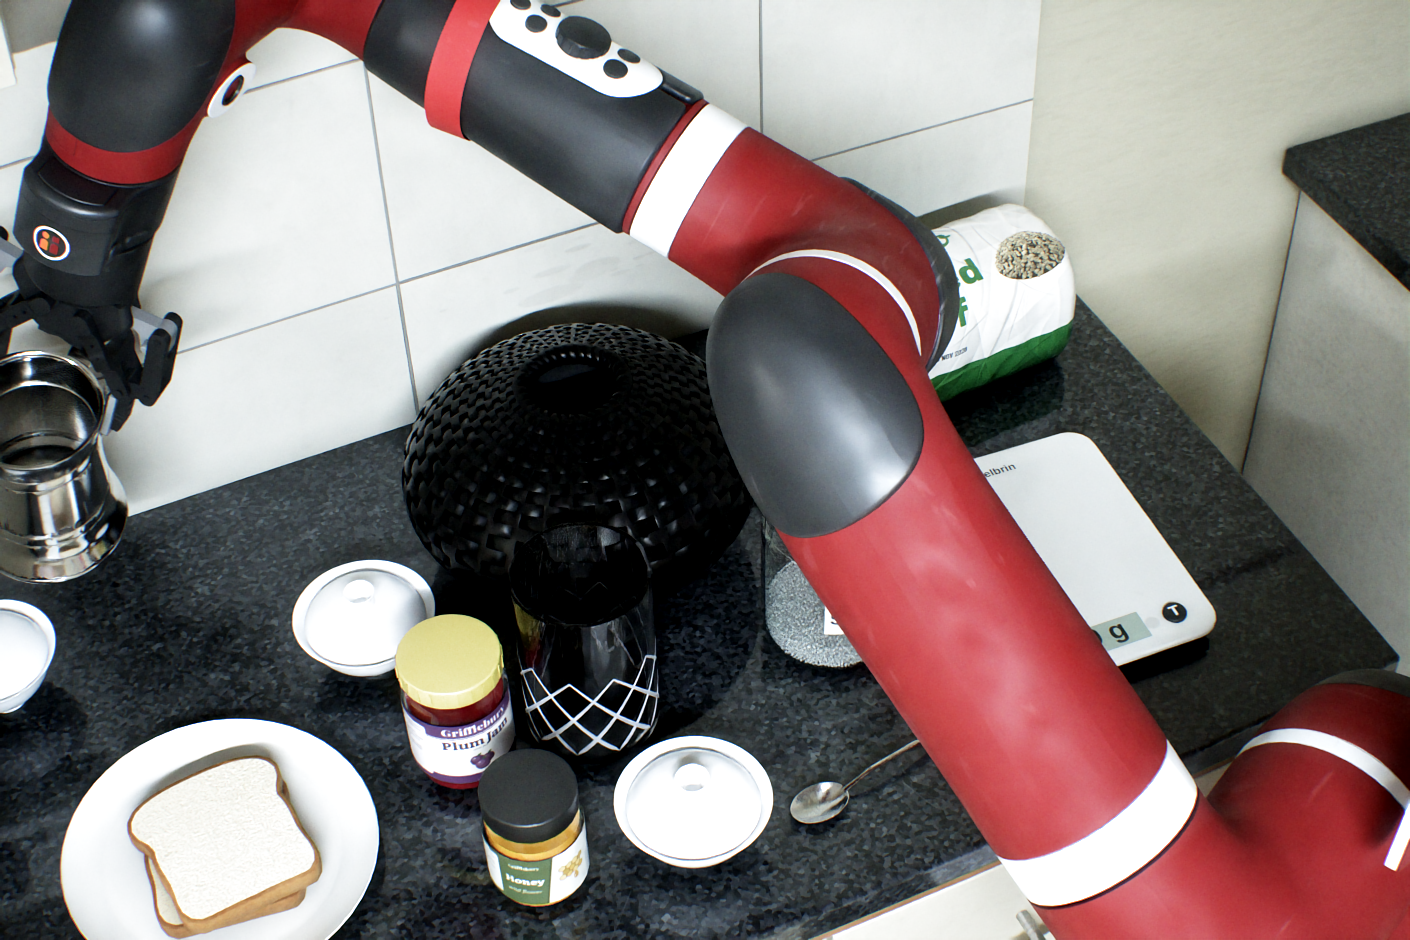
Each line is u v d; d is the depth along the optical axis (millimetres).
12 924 1260
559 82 1097
